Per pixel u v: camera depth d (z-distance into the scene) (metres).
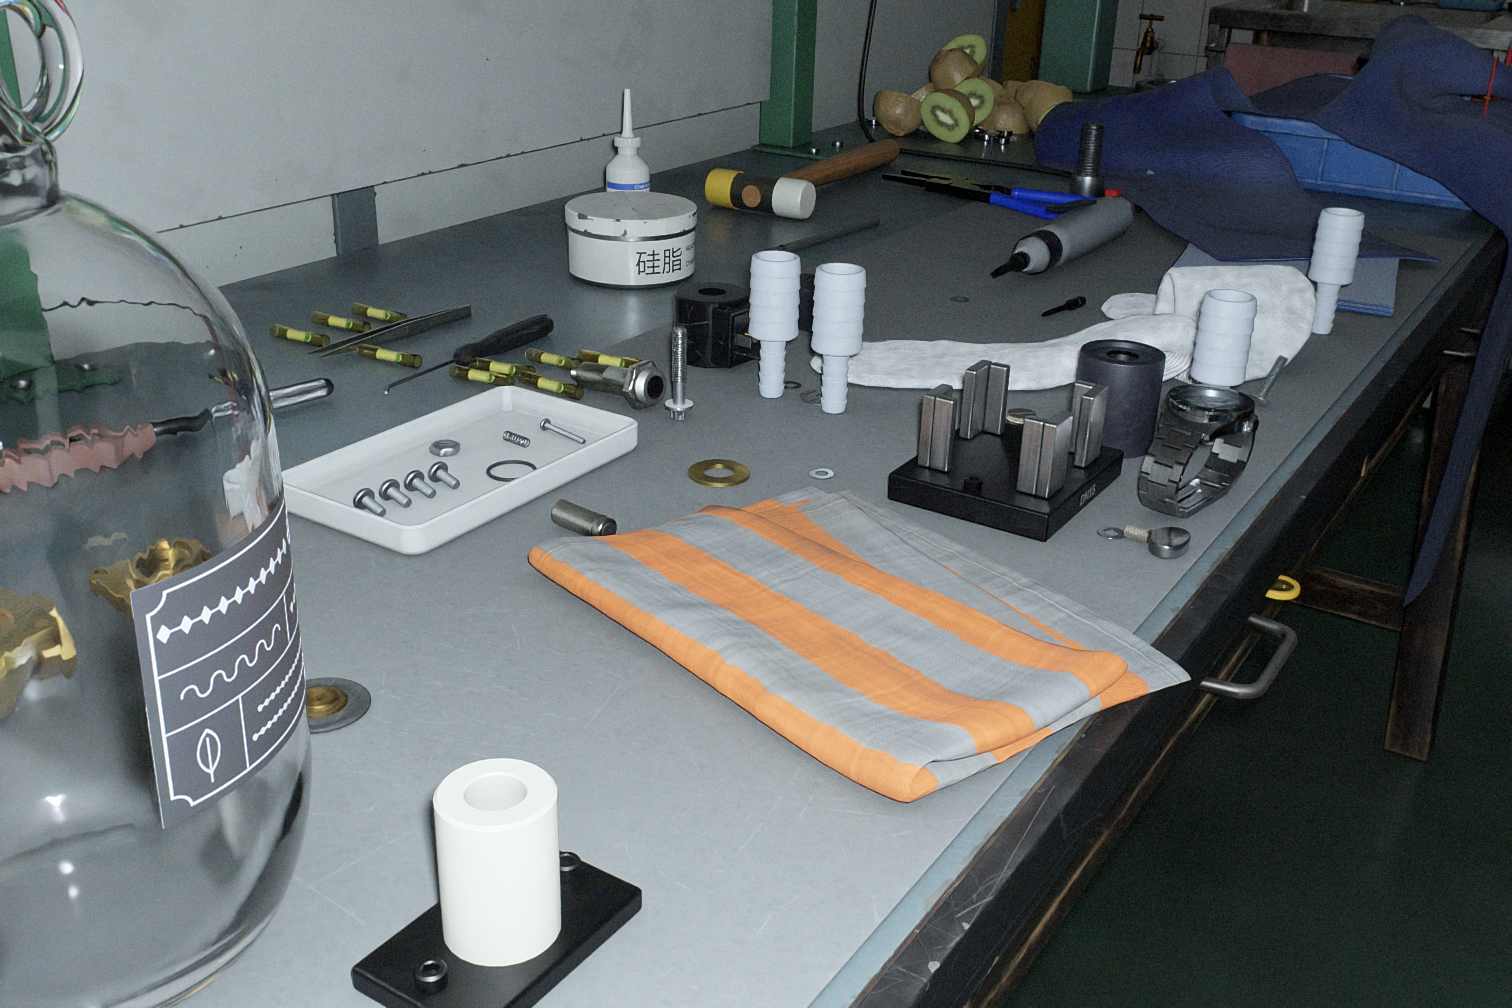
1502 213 1.236
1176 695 0.576
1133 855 1.736
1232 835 1.777
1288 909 1.654
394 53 1.043
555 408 0.758
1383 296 1.015
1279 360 0.814
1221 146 1.370
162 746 0.330
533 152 1.275
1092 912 1.640
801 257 1.098
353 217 1.116
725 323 0.835
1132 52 3.706
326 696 0.509
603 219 0.987
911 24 1.794
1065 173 1.398
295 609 0.379
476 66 1.114
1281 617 2.294
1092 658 0.513
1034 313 0.974
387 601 0.583
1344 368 0.886
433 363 0.854
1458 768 1.923
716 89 1.386
